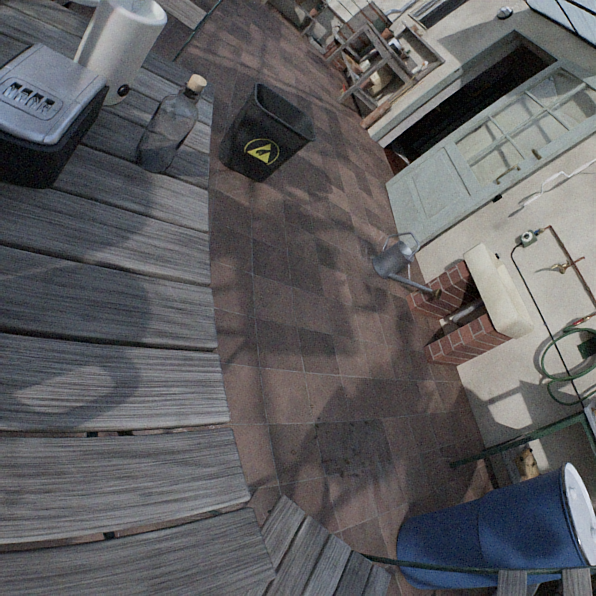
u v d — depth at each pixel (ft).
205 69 5.230
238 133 4.185
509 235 7.876
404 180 9.870
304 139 4.632
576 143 7.338
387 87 12.585
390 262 6.835
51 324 0.440
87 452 0.403
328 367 4.423
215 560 0.484
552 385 6.439
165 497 0.485
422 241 8.372
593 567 1.326
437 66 11.146
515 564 2.591
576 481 3.335
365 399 4.686
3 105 0.327
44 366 0.398
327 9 12.968
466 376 7.619
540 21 8.865
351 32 13.101
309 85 9.731
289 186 5.861
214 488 0.581
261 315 3.905
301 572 1.265
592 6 5.412
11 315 0.367
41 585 0.206
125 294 0.619
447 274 7.035
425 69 11.112
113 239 0.639
